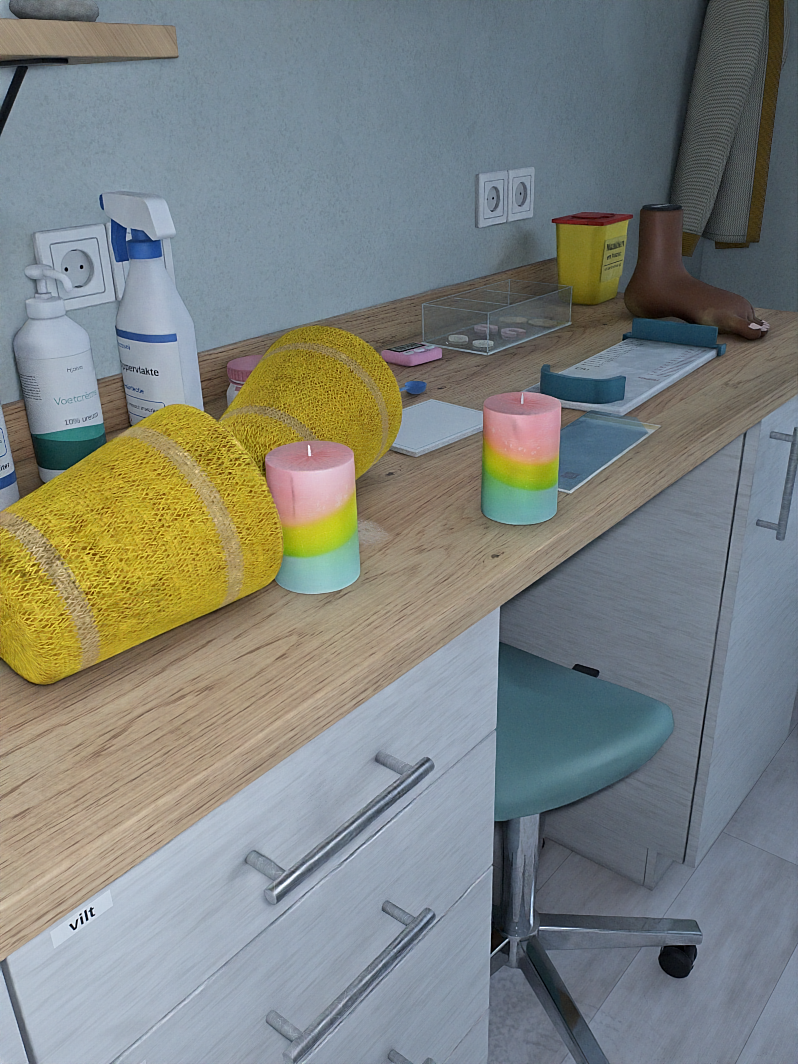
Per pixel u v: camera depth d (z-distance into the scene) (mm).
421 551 775
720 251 2286
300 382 795
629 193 1943
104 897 512
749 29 1894
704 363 1273
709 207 2038
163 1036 582
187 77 1064
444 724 758
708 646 1363
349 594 711
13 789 518
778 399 1181
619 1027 1374
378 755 689
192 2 1044
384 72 1304
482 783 839
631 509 905
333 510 688
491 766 845
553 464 805
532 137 1621
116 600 577
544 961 1329
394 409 867
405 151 1379
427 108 1392
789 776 1863
